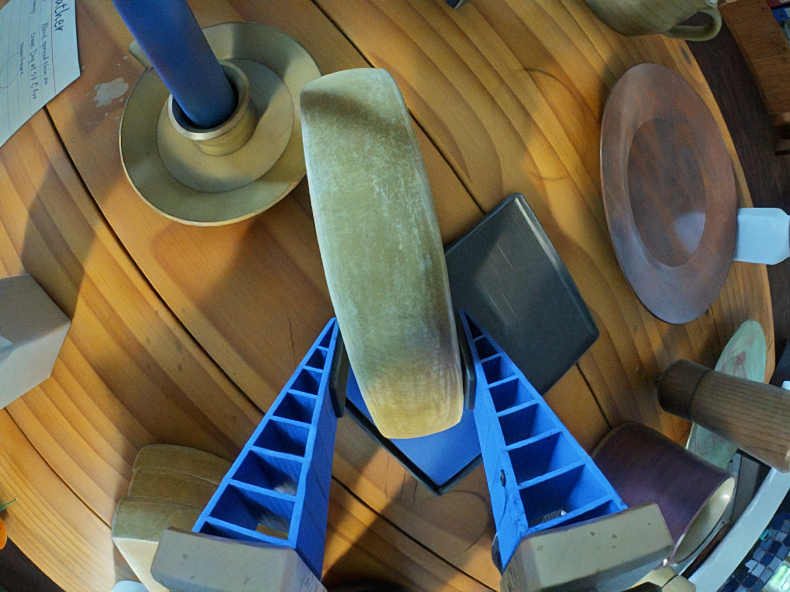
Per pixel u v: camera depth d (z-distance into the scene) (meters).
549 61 0.201
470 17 0.185
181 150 0.155
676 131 0.229
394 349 0.086
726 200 0.241
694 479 0.164
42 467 0.150
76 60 0.130
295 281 0.182
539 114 0.203
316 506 0.067
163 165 0.153
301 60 0.154
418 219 0.080
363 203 0.079
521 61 0.197
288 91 0.164
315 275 0.184
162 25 0.061
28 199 0.136
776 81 1.212
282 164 0.165
